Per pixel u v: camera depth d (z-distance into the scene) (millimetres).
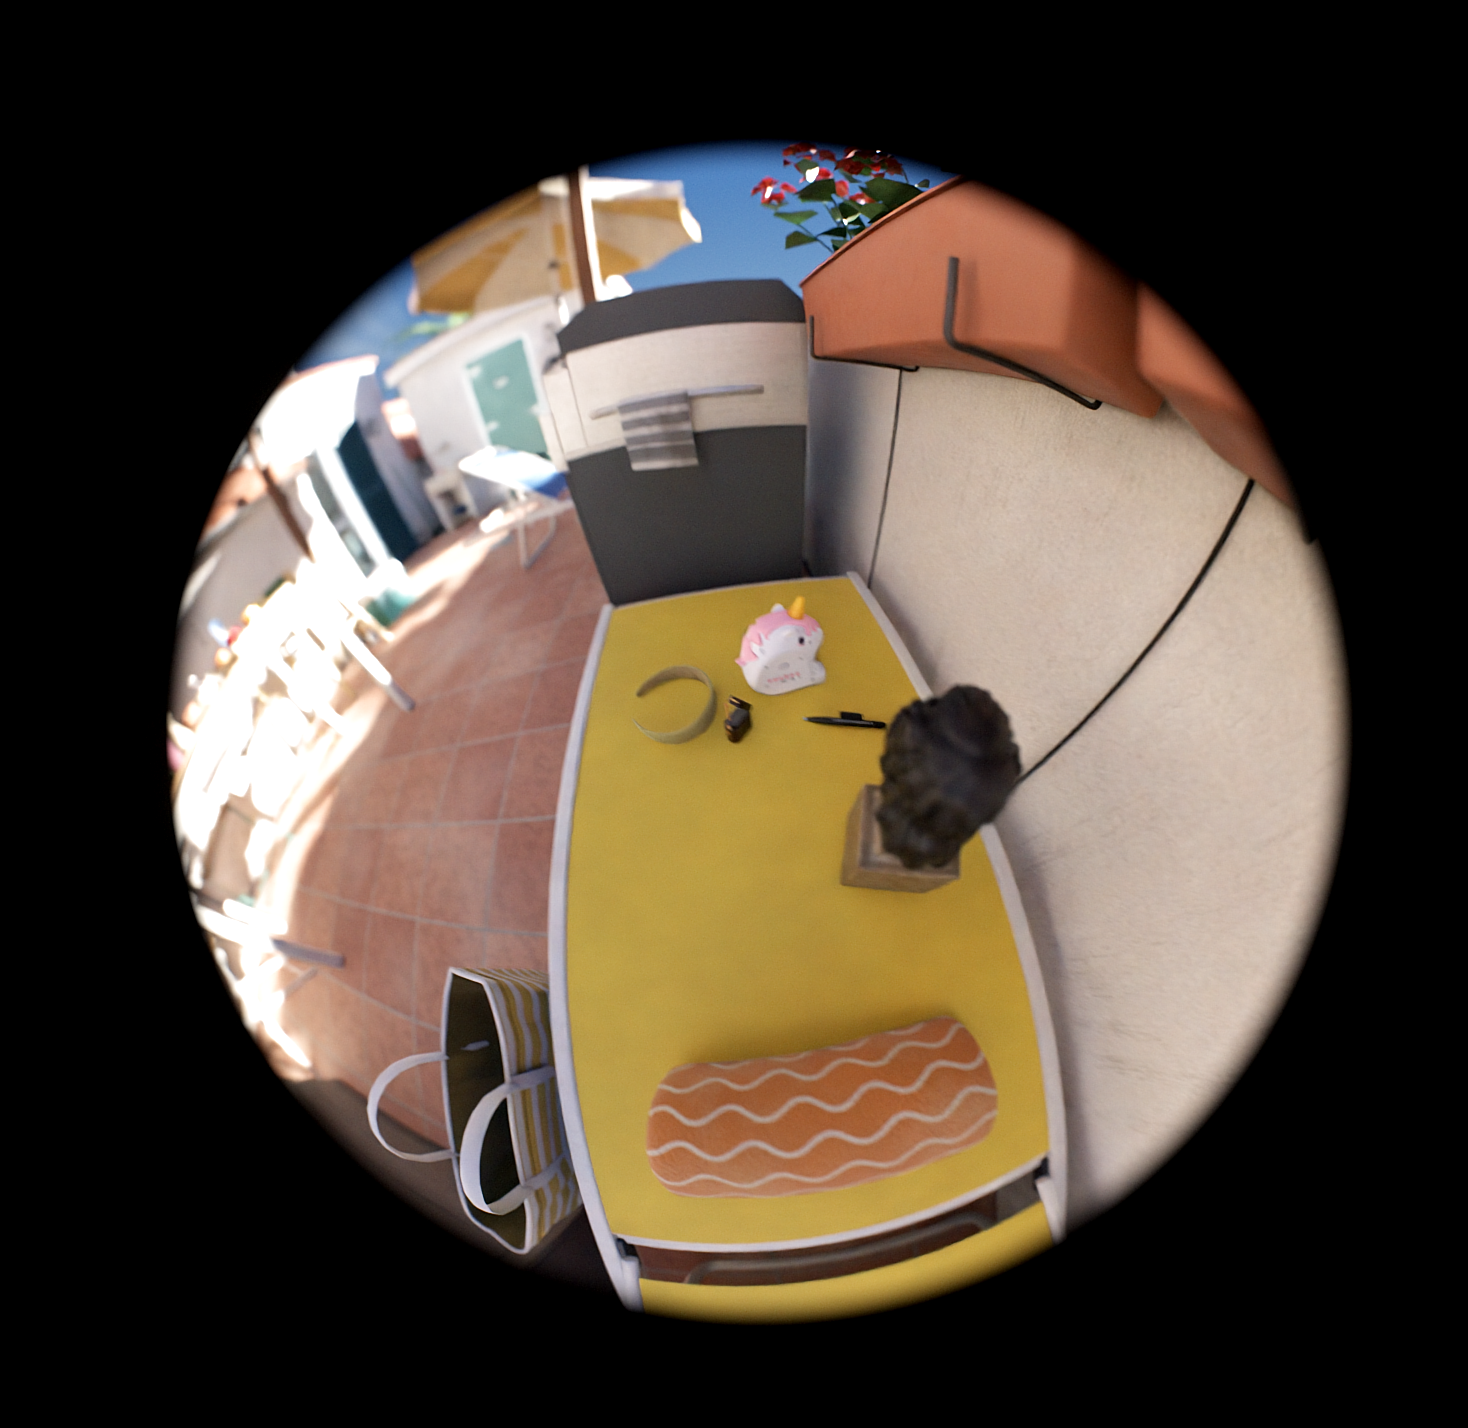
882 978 319
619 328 312
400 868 660
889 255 106
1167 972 133
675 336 349
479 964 545
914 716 235
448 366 1470
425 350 1112
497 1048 305
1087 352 63
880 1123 148
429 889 637
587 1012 294
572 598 1362
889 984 313
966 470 362
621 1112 223
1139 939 181
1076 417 163
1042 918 342
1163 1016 115
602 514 626
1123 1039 151
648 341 347
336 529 1522
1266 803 70
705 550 755
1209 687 125
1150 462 115
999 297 71
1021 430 239
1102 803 258
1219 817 116
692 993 320
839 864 404
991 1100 139
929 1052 197
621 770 488
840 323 246
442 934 572
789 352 399
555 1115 239
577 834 427
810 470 1051
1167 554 138
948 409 336
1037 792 367
